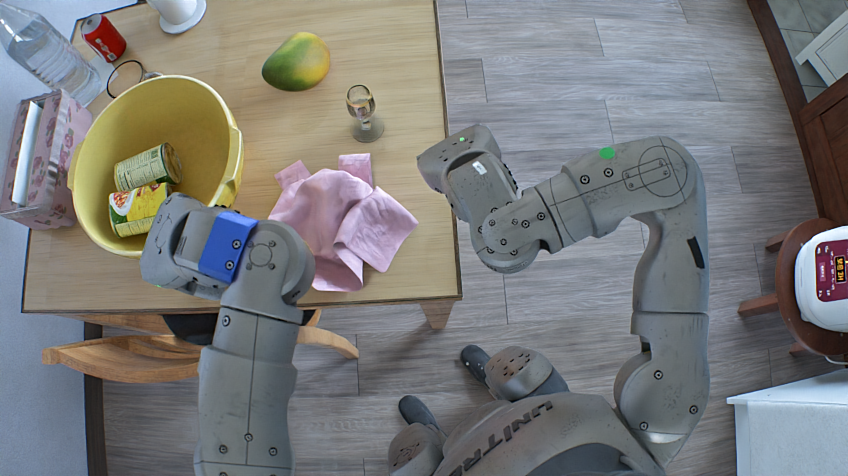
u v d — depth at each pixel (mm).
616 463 336
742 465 1291
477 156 462
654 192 373
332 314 1495
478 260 1532
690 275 361
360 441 1399
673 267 365
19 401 1034
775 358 1427
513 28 1749
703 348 355
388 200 758
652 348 365
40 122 776
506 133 1639
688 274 361
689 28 1759
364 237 756
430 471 726
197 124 828
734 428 1375
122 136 786
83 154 714
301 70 776
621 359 1446
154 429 1402
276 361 318
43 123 752
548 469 341
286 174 818
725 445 1362
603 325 1474
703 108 1663
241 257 325
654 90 1681
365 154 826
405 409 1398
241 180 770
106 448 1380
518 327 1478
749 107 1667
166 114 812
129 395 1429
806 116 1599
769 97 1681
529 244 395
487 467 377
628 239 1542
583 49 1725
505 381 781
